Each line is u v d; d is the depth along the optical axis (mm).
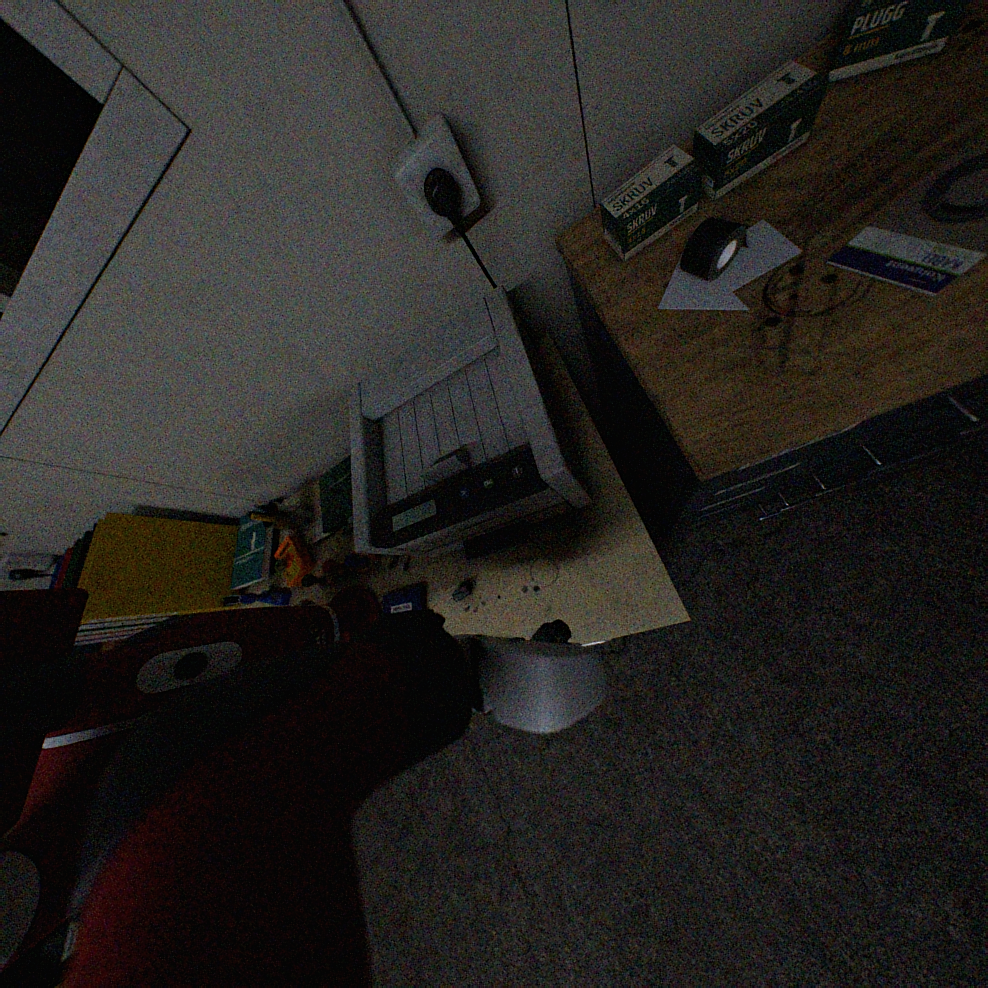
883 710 774
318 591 781
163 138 307
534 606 515
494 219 450
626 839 939
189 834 106
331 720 154
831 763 791
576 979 911
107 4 245
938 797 706
